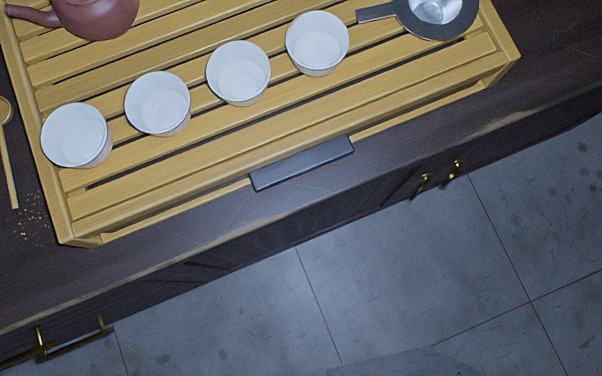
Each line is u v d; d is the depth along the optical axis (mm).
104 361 1353
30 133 475
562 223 1420
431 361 1131
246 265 1272
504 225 1421
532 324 1359
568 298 1373
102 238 518
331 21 466
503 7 581
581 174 1452
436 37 466
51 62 501
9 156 548
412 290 1384
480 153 1072
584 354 1339
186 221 529
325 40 489
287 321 1370
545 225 1420
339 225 1266
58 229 454
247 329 1367
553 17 577
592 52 566
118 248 523
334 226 1264
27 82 490
